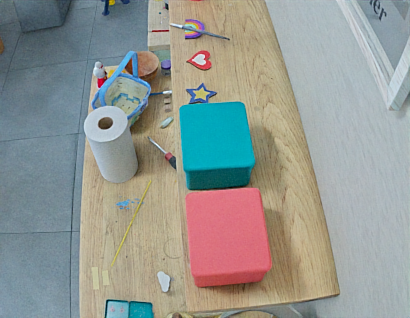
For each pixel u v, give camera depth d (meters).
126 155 1.205
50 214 2.052
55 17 2.733
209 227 0.618
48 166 2.202
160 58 1.617
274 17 0.951
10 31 2.836
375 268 0.504
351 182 0.582
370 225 0.520
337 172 0.639
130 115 1.293
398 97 0.391
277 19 0.925
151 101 1.472
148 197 1.276
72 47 2.697
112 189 1.288
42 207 2.071
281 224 0.704
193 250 0.599
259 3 1.017
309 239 0.689
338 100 0.608
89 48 2.689
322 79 0.670
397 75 0.378
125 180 1.299
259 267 0.586
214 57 0.908
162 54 1.600
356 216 0.569
